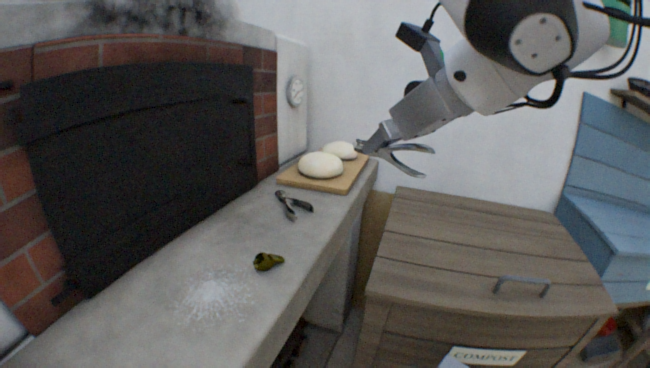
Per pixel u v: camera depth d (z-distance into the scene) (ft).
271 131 2.176
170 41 1.002
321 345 3.243
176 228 1.258
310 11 2.615
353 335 3.560
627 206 1.762
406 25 0.825
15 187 0.357
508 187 2.558
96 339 0.532
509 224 2.044
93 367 0.413
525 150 2.340
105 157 0.784
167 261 1.077
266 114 2.048
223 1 1.432
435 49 0.819
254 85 1.803
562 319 0.951
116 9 0.643
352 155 2.618
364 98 2.821
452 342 1.372
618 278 1.100
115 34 0.687
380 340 1.587
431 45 0.810
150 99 0.945
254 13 2.842
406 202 2.465
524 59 0.388
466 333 1.305
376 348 1.610
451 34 2.205
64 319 0.518
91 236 0.735
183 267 1.058
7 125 0.287
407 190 2.751
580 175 2.058
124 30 0.740
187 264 1.083
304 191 1.994
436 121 0.843
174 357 0.611
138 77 0.860
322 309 3.392
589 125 1.828
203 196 1.427
